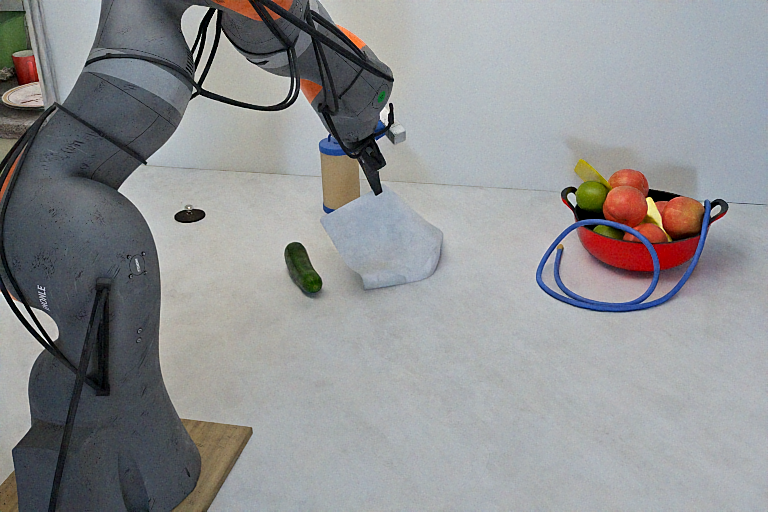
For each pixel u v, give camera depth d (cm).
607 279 191.7
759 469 141.0
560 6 211.0
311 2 148.5
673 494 137.0
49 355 127.2
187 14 231.7
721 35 206.0
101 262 117.3
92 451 126.2
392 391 160.9
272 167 244.1
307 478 142.4
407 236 195.3
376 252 195.3
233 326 180.6
